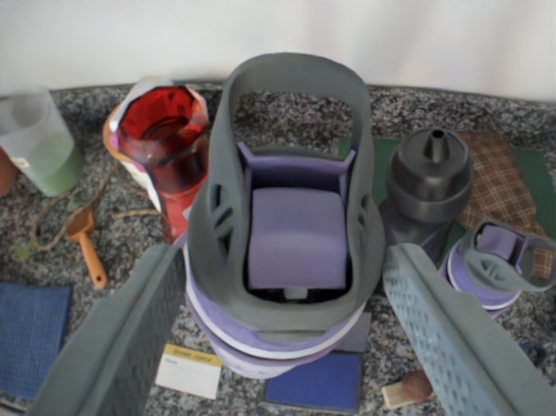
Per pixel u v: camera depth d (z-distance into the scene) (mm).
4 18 379
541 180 605
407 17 490
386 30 507
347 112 597
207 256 104
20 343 341
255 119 597
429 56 546
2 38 405
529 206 553
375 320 450
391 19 492
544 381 65
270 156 103
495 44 527
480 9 479
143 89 281
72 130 552
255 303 92
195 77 547
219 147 105
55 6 393
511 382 65
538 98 615
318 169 110
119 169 521
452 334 80
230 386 383
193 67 531
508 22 495
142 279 86
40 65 469
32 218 449
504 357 72
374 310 457
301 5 466
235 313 98
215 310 107
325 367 399
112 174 514
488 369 68
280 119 601
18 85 490
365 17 488
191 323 415
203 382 379
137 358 67
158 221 483
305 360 136
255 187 114
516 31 507
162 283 89
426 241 349
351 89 123
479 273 292
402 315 109
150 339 76
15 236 427
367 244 124
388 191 314
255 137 585
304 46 521
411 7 477
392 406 378
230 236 104
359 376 400
